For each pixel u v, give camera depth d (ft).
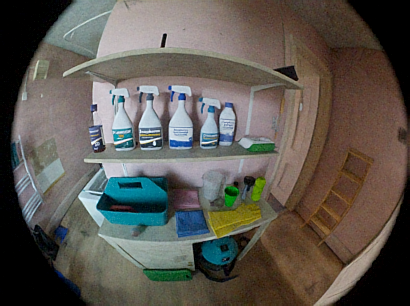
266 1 1.177
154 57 0.820
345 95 2.213
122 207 1.318
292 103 2.290
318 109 3.427
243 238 3.641
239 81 1.745
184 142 1.629
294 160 4.777
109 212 1.074
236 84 1.930
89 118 5.253
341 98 2.438
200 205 2.002
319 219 3.128
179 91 1.422
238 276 2.123
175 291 1.540
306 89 3.760
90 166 5.433
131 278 1.492
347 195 2.182
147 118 1.404
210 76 1.618
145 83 1.542
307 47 1.810
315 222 3.001
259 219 1.706
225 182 2.664
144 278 1.682
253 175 2.839
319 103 3.324
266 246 3.178
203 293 1.595
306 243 2.787
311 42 1.843
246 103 2.110
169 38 1.341
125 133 1.362
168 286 1.660
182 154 1.523
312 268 1.578
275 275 1.931
